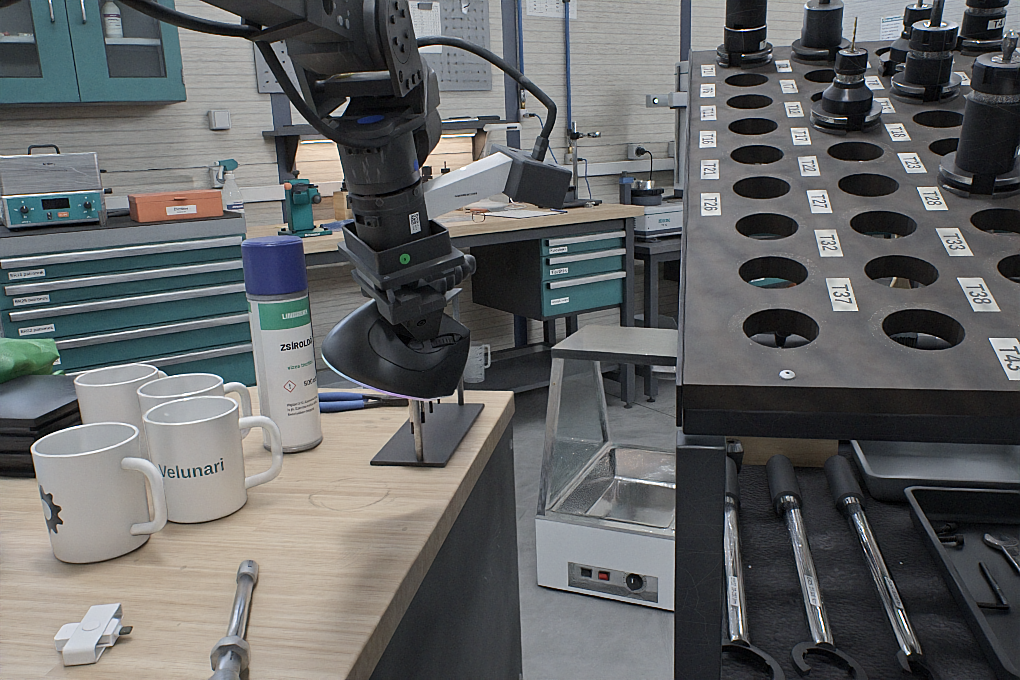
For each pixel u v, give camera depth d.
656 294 3.839
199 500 0.768
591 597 2.334
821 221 0.661
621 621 2.215
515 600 1.176
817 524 0.943
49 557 0.723
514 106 4.126
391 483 0.848
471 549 0.912
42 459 0.685
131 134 3.240
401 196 0.642
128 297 2.610
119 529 0.711
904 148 0.757
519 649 1.210
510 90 4.098
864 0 7.022
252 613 0.625
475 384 3.644
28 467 0.908
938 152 0.771
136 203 2.670
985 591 0.792
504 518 1.094
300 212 3.060
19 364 1.049
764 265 0.630
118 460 0.702
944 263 0.591
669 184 4.760
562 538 2.321
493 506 1.025
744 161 0.808
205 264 2.703
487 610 0.995
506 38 4.035
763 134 0.818
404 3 0.609
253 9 0.466
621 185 3.963
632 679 1.981
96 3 2.865
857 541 0.874
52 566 0.707
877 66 0.945
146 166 3.290
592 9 4.268
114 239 2.564
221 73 3.375
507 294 3.760
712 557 0.531
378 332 0.690
